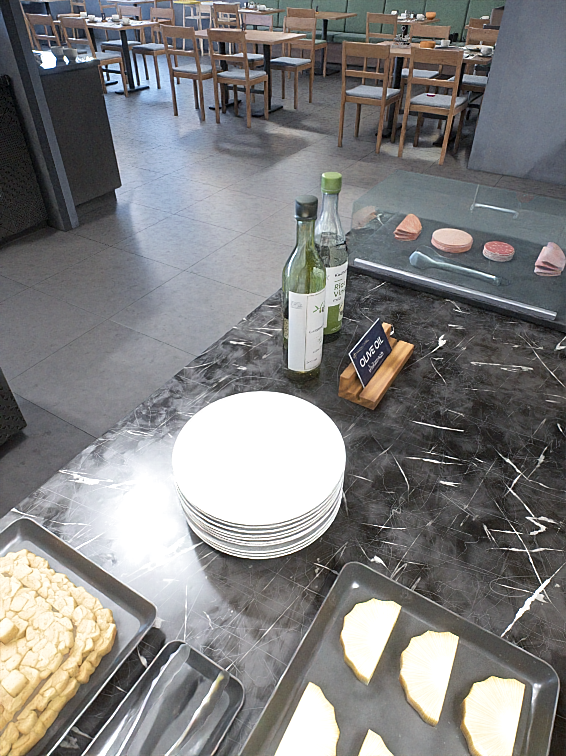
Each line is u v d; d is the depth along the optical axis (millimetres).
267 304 981
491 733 426
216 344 880
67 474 660
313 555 573
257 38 5216
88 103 3265
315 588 543
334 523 605
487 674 475
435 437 714
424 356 857
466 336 903
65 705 454
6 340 2398
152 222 3454
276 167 4355
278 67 5803
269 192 3899
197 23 9223
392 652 490
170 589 541
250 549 541
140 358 2298
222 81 5207
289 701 456
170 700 458
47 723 435
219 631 508
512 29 3679
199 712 421
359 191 3926
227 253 3105
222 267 2966
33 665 442
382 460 681
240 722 448
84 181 3437
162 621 515
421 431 723
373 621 497
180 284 2812
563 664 486
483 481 655
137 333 2448
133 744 432
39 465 1816
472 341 891
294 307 713
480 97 5841
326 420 621
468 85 4972
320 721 432
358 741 435
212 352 863
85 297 2700
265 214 3571
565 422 738
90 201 3557
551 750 434
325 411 753
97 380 2178
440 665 467
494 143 4146
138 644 498
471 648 493
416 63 7389
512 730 428
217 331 2465
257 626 512
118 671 479
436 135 5151
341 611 520
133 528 598
